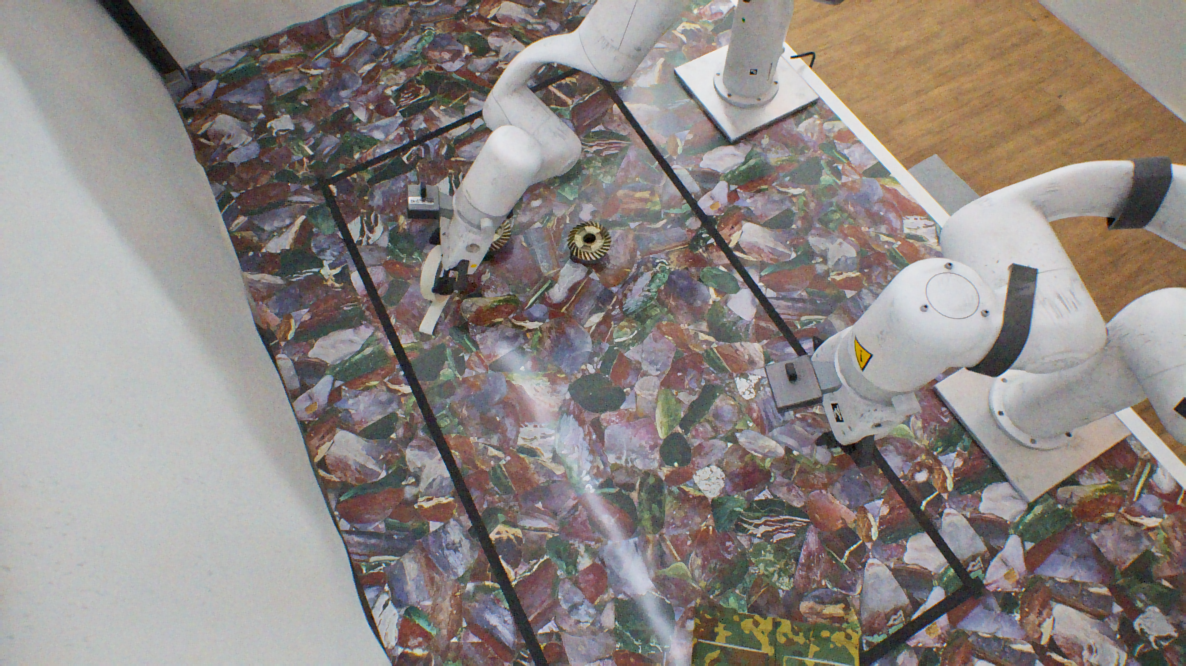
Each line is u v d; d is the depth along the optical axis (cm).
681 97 123.8
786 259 108.8
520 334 103.6
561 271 108.3
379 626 86.3
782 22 106.0
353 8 134.8
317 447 96.4
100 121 84.6
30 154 63.0
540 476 94.2
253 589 62.0
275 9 128.6
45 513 41.2
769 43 109.2
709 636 84.8
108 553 45.1
